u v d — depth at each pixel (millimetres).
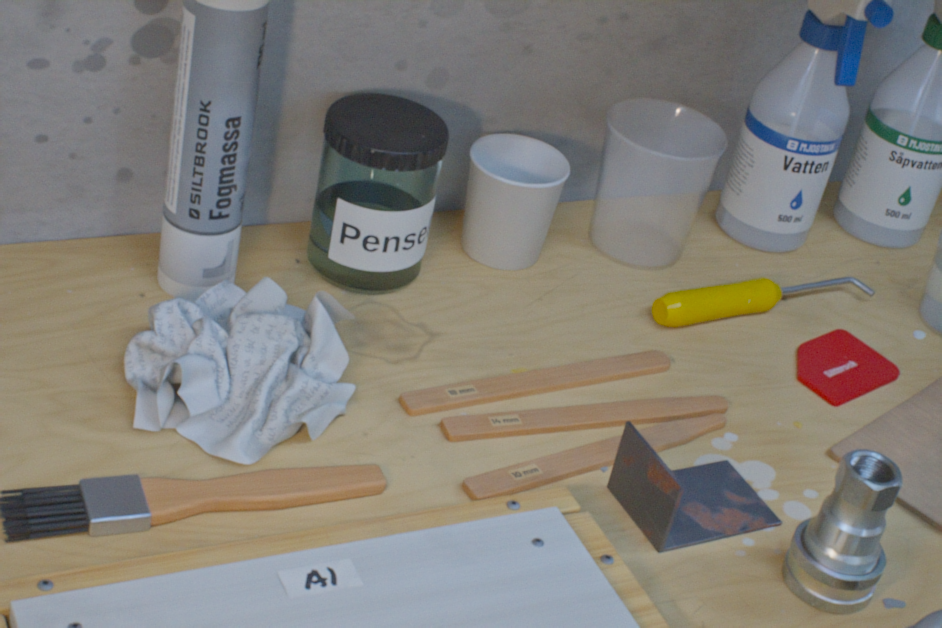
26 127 1021
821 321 1173
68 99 1022
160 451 916
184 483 881
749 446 1028
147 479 877
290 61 1076
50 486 860
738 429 1041
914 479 1024
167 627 770
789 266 1231
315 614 796
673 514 909
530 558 860
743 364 1106
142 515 853
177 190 1004
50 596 772
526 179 1173
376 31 1091
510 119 1185
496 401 1015
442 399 997
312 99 1101
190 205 1004
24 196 1048
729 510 965
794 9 1243
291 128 1107
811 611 909
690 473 988
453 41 1123
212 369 932
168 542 856
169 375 943
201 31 942
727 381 1085
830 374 1106
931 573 957
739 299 1139
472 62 1141
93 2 992
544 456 970
